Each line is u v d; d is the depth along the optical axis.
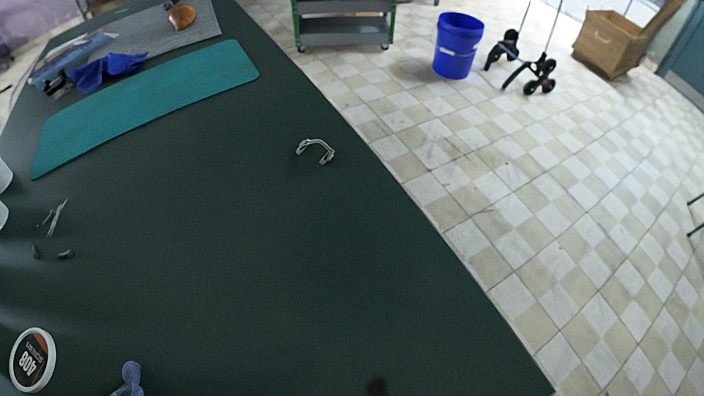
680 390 0.811
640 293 1.078
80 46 0.758
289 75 0.564
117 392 0.224
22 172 0.452
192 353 0.290
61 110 0.560
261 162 0.436
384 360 0.289
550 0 3.262
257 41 0.657
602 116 1.788
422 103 1.780
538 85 1.797
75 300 0.316
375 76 1.945
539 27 2.614
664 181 1.456
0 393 0.237
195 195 0.406
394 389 0.273
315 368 0.285
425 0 2.838
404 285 0.333
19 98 0.632
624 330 0.996
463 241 1.262
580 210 1.340
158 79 0.583
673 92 2.136
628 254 1.192
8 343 0.275
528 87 1.814
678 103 2.024
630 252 1.197
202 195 0.405
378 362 0.288
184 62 0.617
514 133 1.644
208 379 0.276
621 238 1.242
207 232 0.373
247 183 0.415
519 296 1.117
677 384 0.828
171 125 0.494
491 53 1.931
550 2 3.204
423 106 1.763
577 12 3.106
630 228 1.272
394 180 0.414
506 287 1.141
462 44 1.707
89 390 0.258
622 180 1.454
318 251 0.357
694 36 1.748
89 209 0.396
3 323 0.289
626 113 1.835
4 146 0.507
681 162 1.561
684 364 0.868
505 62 2.116
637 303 1.054
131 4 0.972
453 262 0.346
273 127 0.478
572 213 1.331
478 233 1.282
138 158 0.452
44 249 0.357
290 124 0.481
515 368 0.276
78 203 0.403
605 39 1.921
